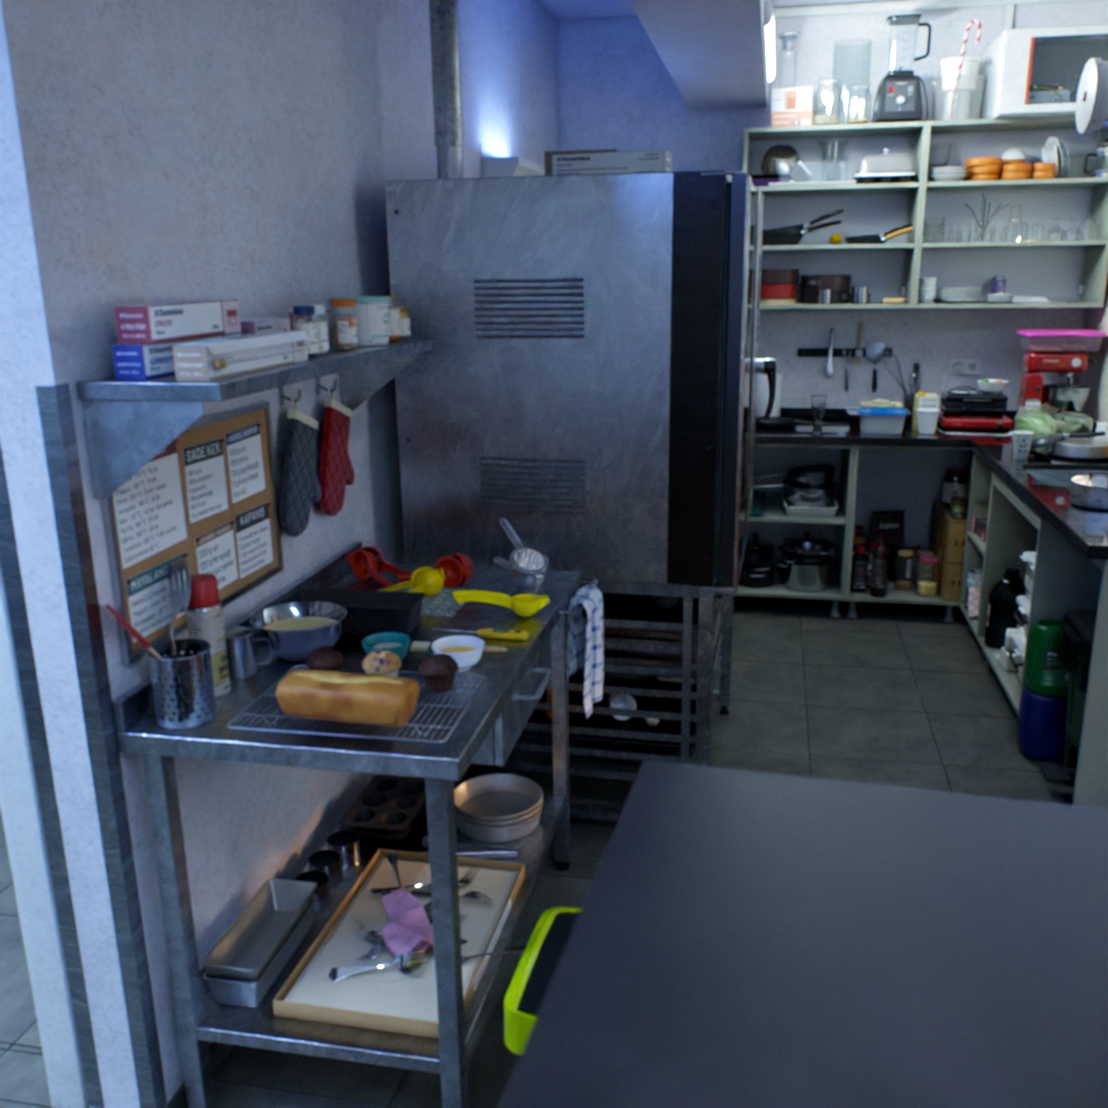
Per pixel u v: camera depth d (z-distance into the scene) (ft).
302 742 5.996
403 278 9.349
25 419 5.610
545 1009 2.923
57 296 5.517
